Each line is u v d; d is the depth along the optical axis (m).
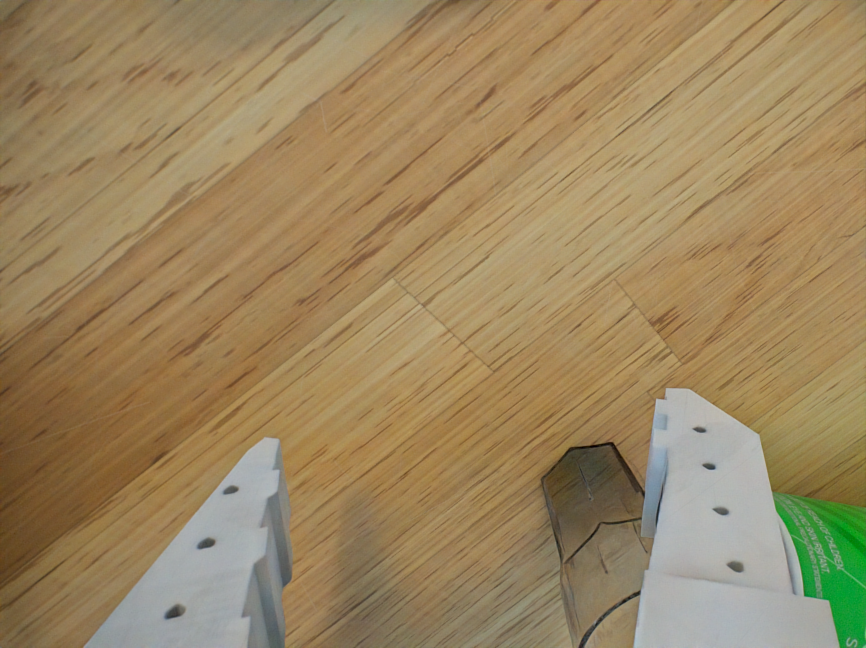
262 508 0.087
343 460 0.198
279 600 0.088
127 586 0.196
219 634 0.069
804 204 0.204
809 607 0.063
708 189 0.191
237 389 0.178
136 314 0.162
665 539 0.083
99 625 0.200
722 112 0.182
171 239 0.156
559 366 0.205
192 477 0.186
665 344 0.213
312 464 0.196
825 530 0.220
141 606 0.072
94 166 0.145
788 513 0.218
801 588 0.200
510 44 0.158
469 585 0.238
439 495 0.215
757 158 0.191
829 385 0.244
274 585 0.085
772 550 0.083
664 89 0.174
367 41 0.149
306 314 0.174
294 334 0.175
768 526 0.087
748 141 0.188
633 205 0.187
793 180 0.198
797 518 0.218
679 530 0.084
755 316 0.219
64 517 0.181
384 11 0.147
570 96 0.167
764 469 0.099
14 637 0.193
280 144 0.154
